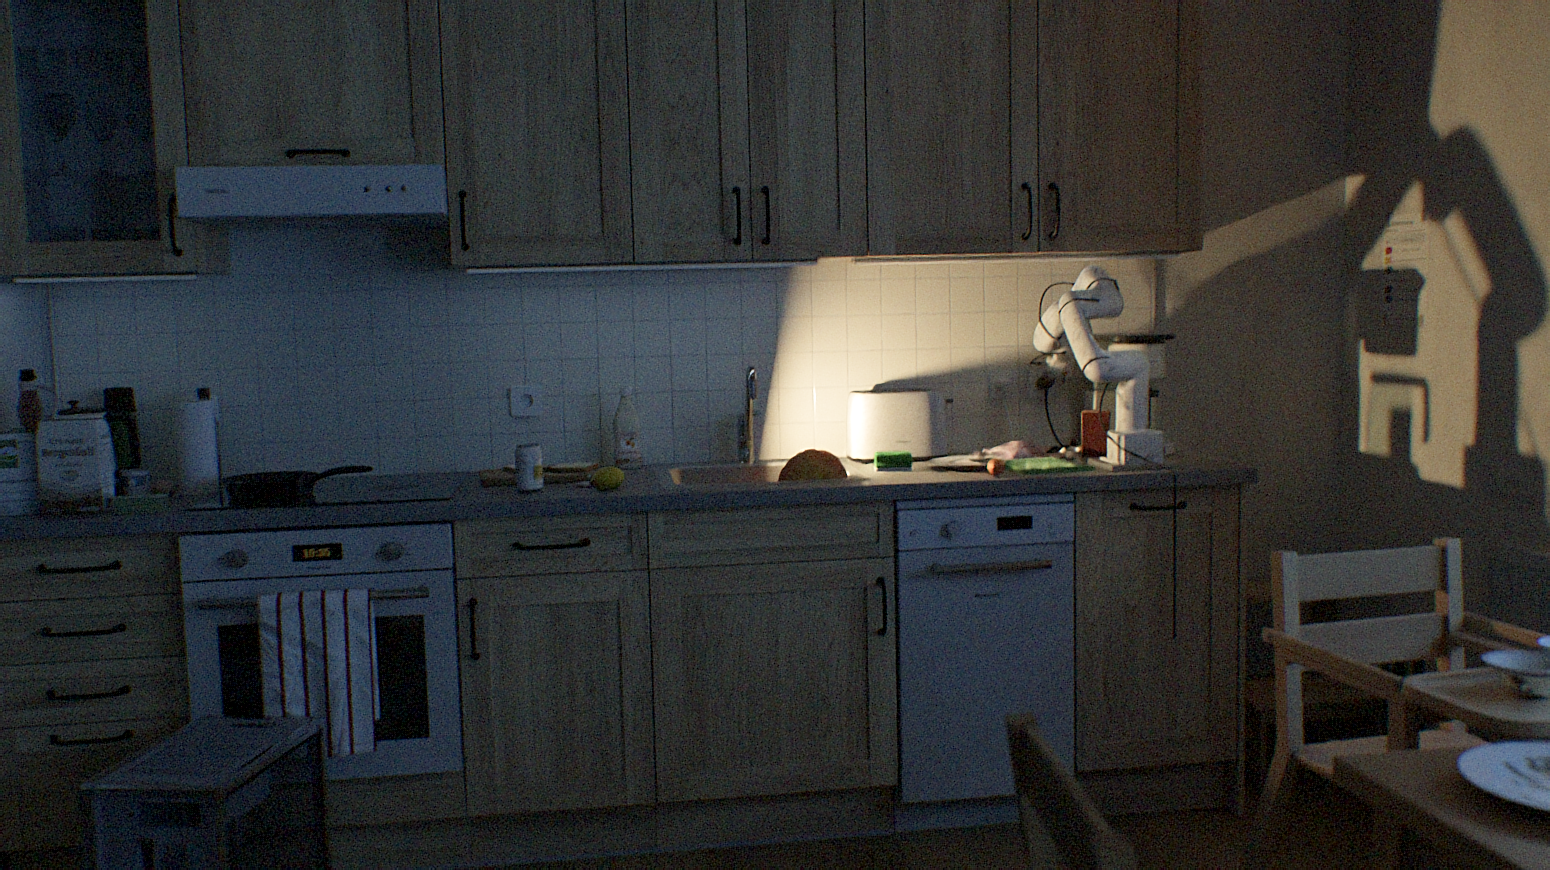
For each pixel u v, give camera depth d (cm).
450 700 315.4
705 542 325.4
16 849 309.1
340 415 366.0
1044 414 393.3
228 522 305.0
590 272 371.6
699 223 342.9
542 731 324.1
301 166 315.3
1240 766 349.3
